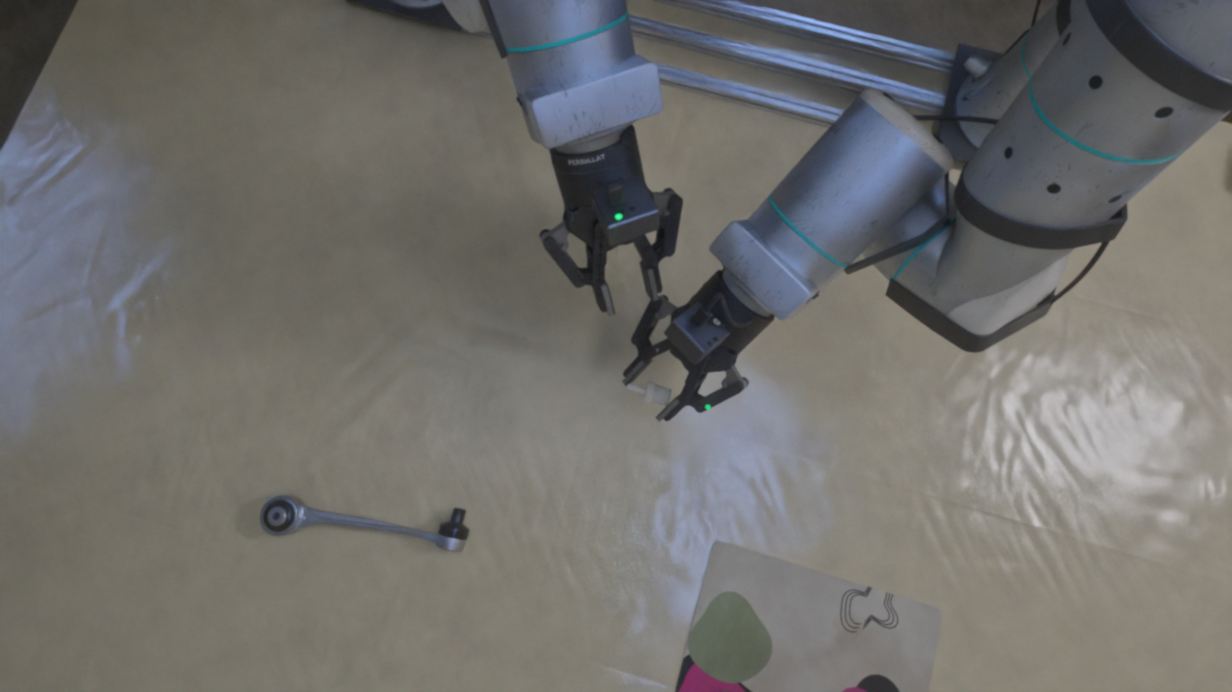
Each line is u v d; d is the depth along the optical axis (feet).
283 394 2.800
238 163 3.013
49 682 2.584
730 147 3.011
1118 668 2.565
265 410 2.787
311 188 2.986
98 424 2.781
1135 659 2.571
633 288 2.882
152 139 3.039
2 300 2.891
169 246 2.936
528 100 1.452
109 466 2.746
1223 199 2.942
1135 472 2.711
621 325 2.849
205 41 3.138
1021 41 2.597
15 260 2.927
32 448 2.763
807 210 1.729
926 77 3.073
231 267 2.914
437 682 2.571
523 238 2.932
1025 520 2.676
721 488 2.709
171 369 2.825
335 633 2.610
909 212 1.847
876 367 2.805
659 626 2.606
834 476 2.716
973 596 2.620
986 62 2.839
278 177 2.998
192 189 2.989
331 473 2.733
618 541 2.671
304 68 3.106
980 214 1.561
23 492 2.728
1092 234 1.477
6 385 2.817
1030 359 2.807
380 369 2.819
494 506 2.702
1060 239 1.484
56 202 2.981
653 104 1.492
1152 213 2.932
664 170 2.991
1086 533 2.665
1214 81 1.108
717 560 2.645
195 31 3.149
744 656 2.574
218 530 2.691
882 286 2.875
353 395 2.797
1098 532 2.665
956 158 2.900
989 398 2.775
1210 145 2.994
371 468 2.736
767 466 2.726
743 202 2.958
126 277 2.908
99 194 2.987
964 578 2.634
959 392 2.781
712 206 2.955
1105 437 2.740
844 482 2.711
